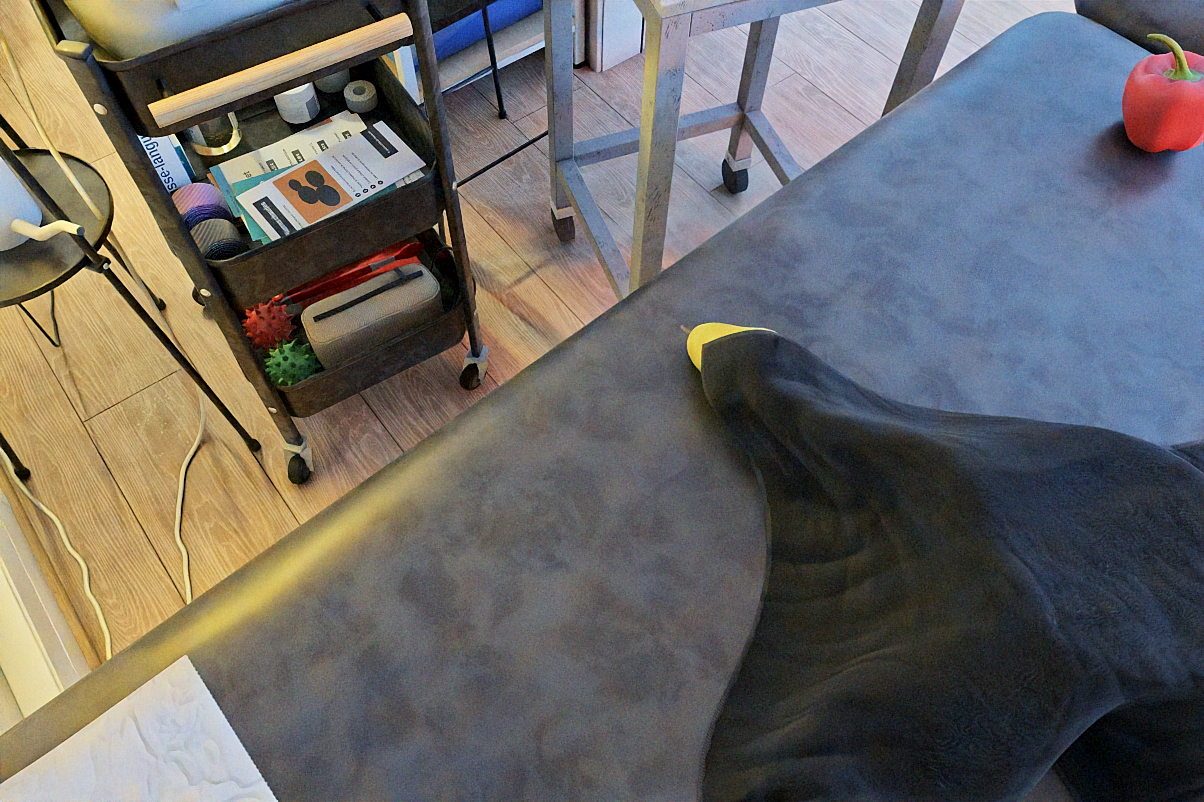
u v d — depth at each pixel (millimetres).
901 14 2067
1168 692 460
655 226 1174
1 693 1086
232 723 549
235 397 1516
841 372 686
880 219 768
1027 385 682
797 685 557
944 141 820
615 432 660
